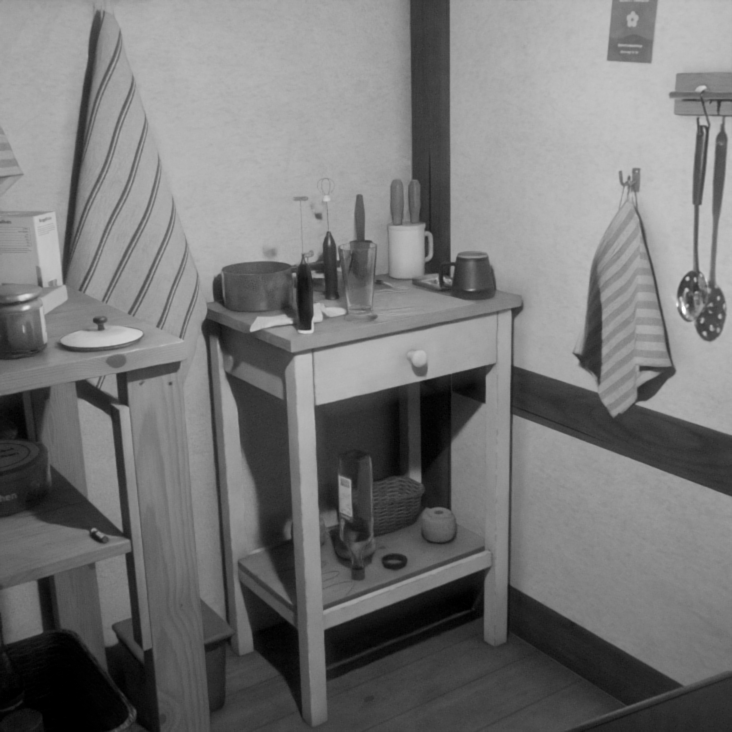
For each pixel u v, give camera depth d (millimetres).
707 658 1918
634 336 1922
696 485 1866
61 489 1716
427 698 2175
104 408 2107
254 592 2241
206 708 1670
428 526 2324
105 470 2138
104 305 1730
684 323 1823
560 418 2138
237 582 2303
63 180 1956
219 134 2122
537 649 2344
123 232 1955
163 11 1997
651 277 1836
